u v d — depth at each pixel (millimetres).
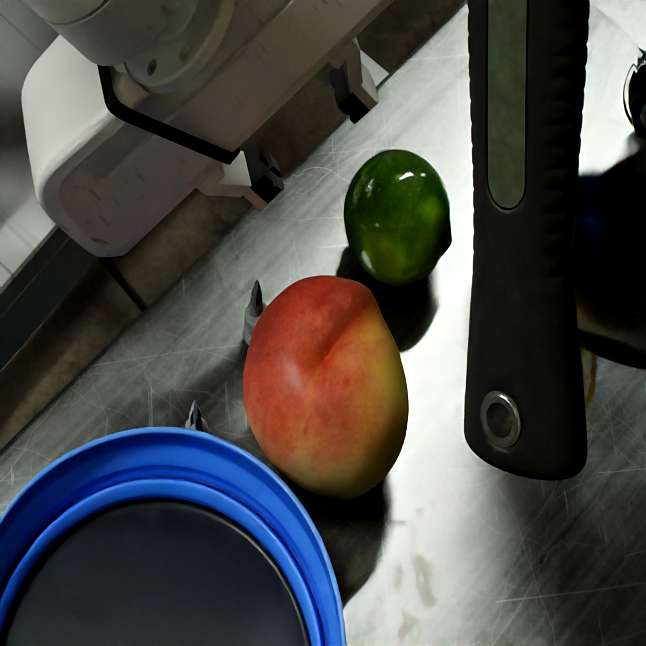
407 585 804
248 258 883
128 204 774
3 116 908
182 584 792
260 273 879
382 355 781
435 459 835
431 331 868
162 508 812
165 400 843
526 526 821
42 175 738
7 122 906
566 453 440
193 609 787
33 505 789
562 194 423
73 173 748
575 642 795
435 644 791
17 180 889
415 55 950
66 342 1879
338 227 895
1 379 1853
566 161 420
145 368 850
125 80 724
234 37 730
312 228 894
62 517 796
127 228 784
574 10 408
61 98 742
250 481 801
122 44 685
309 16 731
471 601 801
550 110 414
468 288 881
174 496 811
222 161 772
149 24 682
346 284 791
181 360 853
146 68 726
